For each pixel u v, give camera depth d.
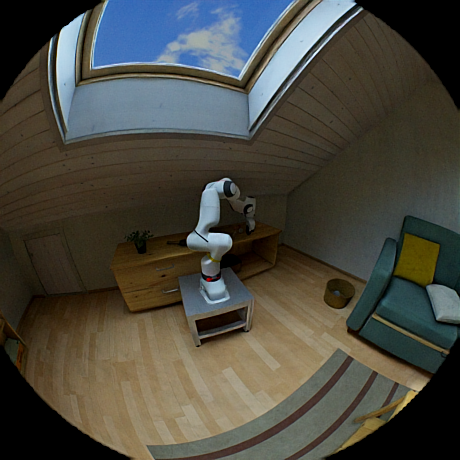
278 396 0.438
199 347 0.812
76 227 0.974
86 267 1.081
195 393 0.478
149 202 1.266
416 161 0.592
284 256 2.048
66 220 0.905
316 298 1.204
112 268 0.840
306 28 0.250
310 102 0.662
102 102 0.435
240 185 1.518
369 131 0.954
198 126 0.728
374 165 1.028
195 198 1.490
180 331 0.932
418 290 0.439
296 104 0.676
